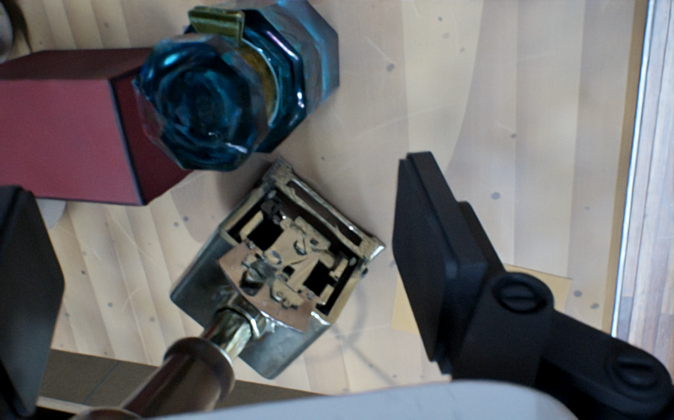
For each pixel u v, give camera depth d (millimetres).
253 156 269
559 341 107
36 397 122
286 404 83
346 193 262
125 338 352
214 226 293
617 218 230
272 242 246
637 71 207
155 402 172
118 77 218
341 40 232
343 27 230
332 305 228
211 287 227
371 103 240
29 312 123
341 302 229
